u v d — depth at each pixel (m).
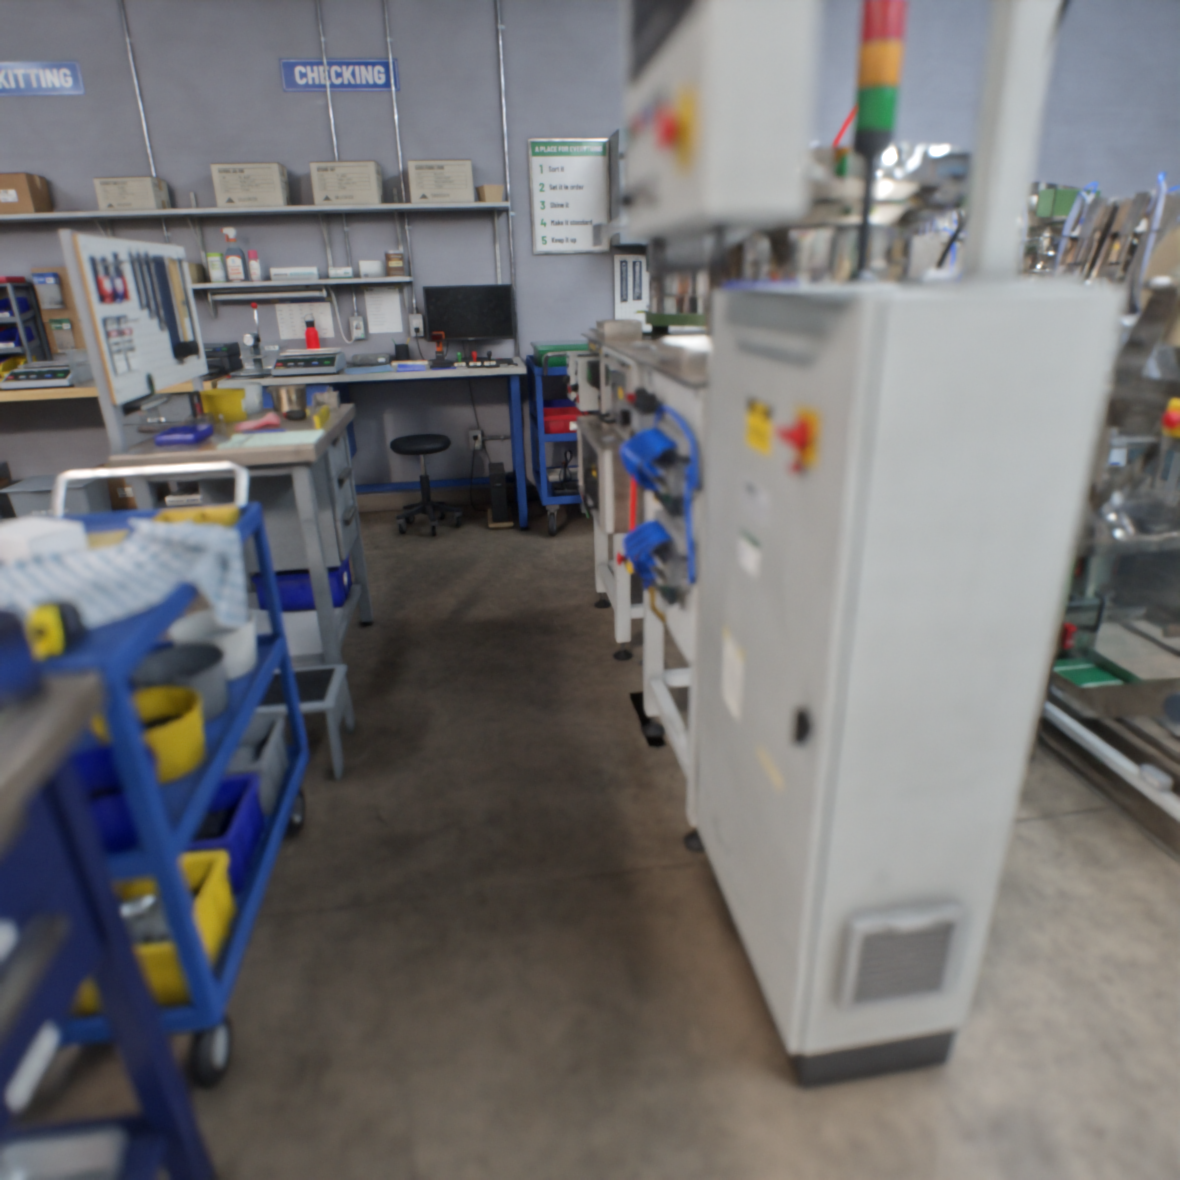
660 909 1.735
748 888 1.455
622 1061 1.396
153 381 2.299
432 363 4.365
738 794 1.473
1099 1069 1.350
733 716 1.467
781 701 1.206
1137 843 1.885
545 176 4.300
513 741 2.387
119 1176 1.045
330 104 4.014
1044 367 0.903
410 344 4.524
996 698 1.074
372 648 3.020
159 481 2.315
